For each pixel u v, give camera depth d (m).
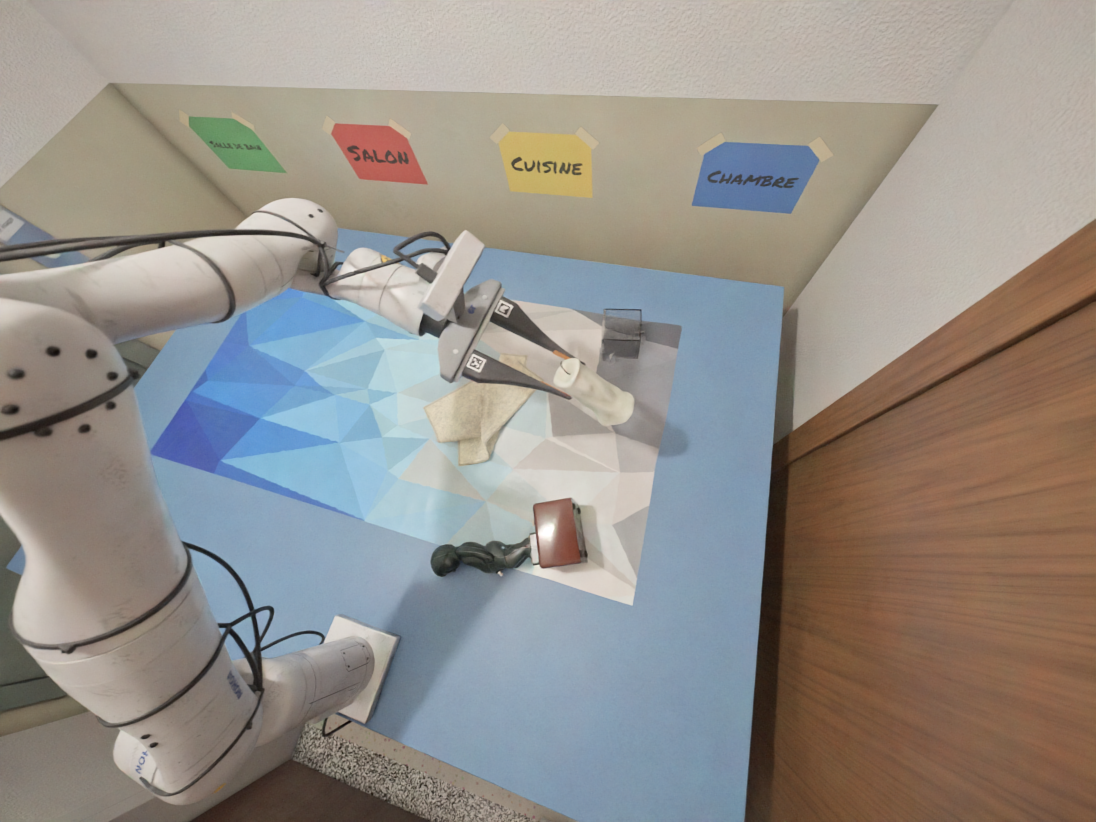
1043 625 0.332
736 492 0.730
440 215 1.126
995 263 0.462
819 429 0.768
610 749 0.607
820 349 0.875
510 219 1.073
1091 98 0.388
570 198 0.961
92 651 0.273
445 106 0.827
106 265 0.293
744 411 0.788
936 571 0.448
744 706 0.608
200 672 0.346
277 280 0.399
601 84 0.717
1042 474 0.356
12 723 1.033
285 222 0.422
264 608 0.444
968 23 0.537
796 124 0.697
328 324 1.004
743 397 0.799
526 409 0.846
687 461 0.763
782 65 0.628
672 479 0.753
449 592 0.722
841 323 0.803
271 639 0.727
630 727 0.614
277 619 0.740
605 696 0.634
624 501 0.747
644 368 0.850
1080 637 0.306
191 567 0.325
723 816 0.562
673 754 0.596
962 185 0.539
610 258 1.114
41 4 0.845
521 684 0.653
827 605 0.645
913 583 0.478
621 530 0.728
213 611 0.760
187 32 0.821
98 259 0.307
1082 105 0.395
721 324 0.870
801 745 0.643
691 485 0.745
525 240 1.133
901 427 0.551
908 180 0.666
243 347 1.008
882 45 0.578
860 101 0.645
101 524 0.250
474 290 0.501
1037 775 0.316
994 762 0.350
